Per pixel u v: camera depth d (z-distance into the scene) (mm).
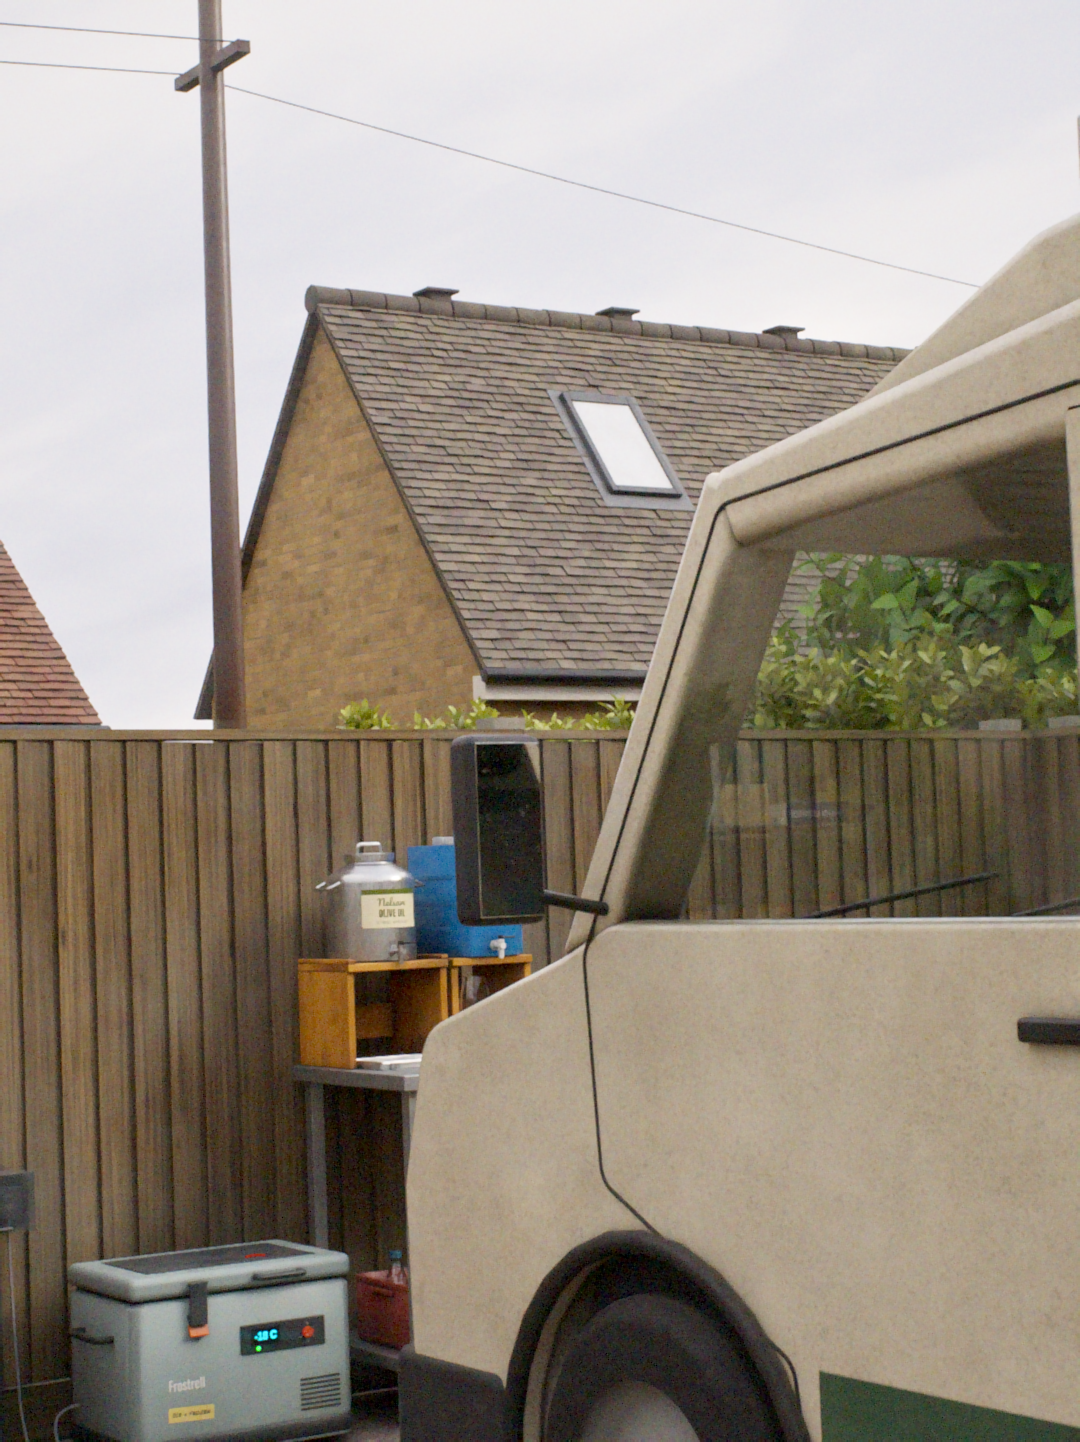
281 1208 6902
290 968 6974
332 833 7066
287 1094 6940
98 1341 6186
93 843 6678
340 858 7077
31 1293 6507
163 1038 6760
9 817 6569
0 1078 6504
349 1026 6677
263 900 6947
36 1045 6562
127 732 6751
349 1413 6422
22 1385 6512
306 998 6868
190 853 6837
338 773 7092
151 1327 6148
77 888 6653
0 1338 6373
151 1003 6743
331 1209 6993
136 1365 6130
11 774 6581
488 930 6906
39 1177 6543
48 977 6597
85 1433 6332
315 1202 6842
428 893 7014
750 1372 4105
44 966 6591
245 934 6903
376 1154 7072
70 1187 6582
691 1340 4175
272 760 6983
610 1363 4348
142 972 6732
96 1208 6626
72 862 6649
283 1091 6932
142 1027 6721
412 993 6956
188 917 6820
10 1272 6352
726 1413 4082
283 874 6980
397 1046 7023
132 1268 6315
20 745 6590
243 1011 6883
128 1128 6689
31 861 6588
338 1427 6397
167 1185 6737
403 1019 6996
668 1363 4211
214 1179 6804
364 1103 7073
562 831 7486
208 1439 6204
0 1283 6383
